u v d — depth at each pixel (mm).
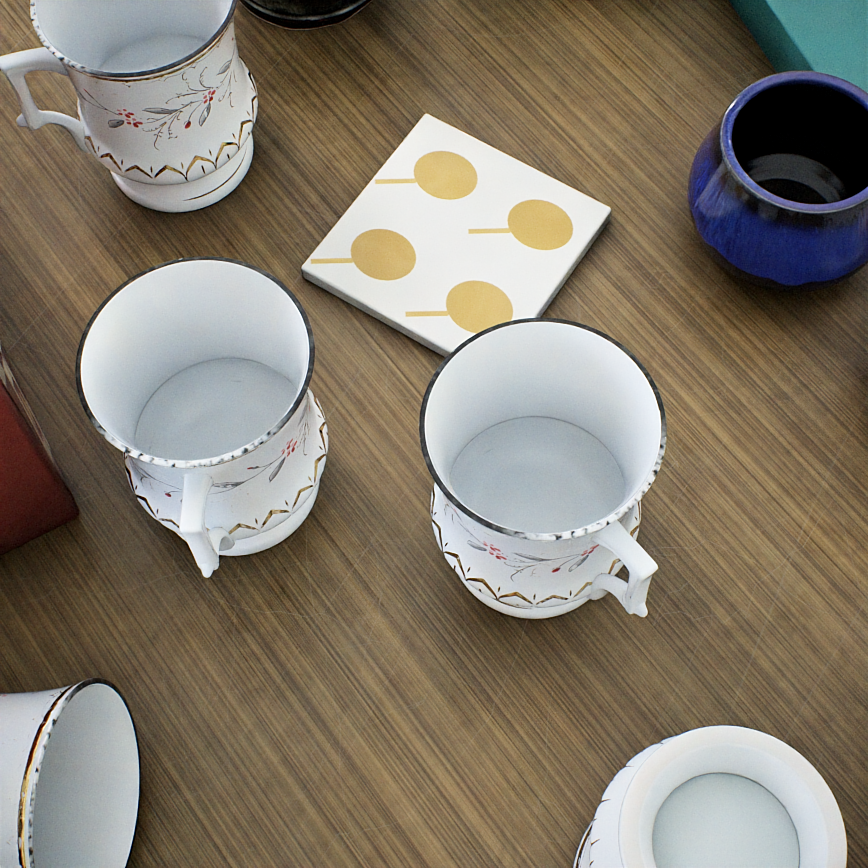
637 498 478
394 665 562
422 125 666
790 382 612
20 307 639
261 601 575
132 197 658
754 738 441
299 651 565
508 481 573
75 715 518
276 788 542
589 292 634
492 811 536
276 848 532
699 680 556
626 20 702
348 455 602
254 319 541
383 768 544
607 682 557
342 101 685
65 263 648
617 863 446
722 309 629
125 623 572
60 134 681
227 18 574
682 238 646
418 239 638
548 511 567
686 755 441
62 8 600
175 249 650
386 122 679
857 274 635
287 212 657
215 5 615
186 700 558
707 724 548
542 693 555
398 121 679
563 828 533
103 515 593
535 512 567
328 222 654
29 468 544
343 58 696
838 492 589
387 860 529
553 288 626
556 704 553
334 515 591
